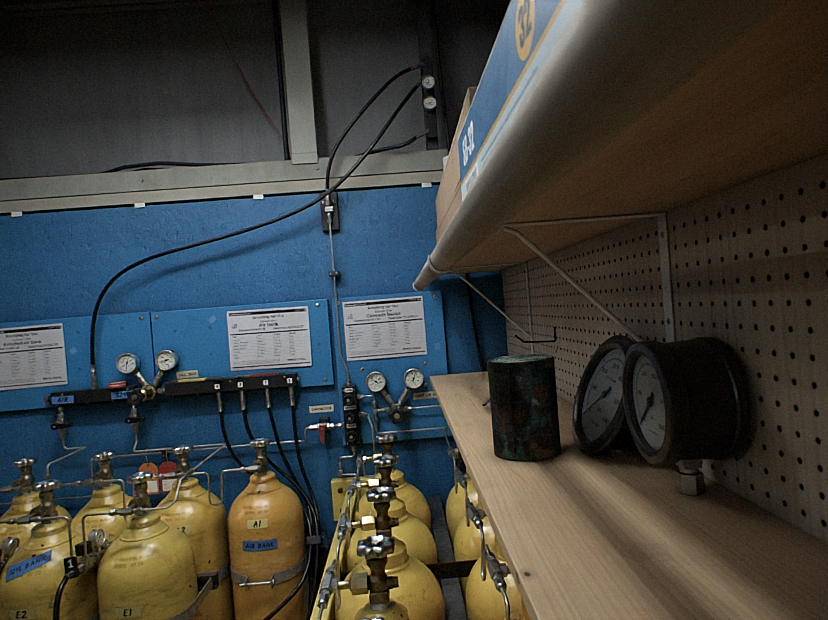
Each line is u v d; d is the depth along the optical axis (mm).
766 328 557
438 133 2090
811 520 515
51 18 2024
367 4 2058
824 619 387
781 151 444
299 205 1909
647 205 676
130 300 1895
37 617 1329
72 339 1871
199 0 1978
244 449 1910
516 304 1731
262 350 1888
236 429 1909
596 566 486
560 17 300
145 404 1899
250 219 1904
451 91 2078
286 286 1910
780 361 541
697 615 403
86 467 1895
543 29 332
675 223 720
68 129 2045
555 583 463
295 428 1866
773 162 483
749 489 606
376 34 2063
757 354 575
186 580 1419
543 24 331
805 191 491
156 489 1830
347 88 2070
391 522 1158
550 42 320
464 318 1929
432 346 1907
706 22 98
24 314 1884
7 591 1333
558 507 629
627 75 123
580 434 856
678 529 548
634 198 616
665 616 405
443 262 629
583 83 137
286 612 1657
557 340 1307
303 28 1897
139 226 1893
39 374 1867
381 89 1857
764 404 570
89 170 2061
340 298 1896
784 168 515
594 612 417
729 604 413
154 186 1893
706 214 648
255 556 1633
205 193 1899
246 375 1851
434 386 1642
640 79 123
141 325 1877
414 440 1927
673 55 110
